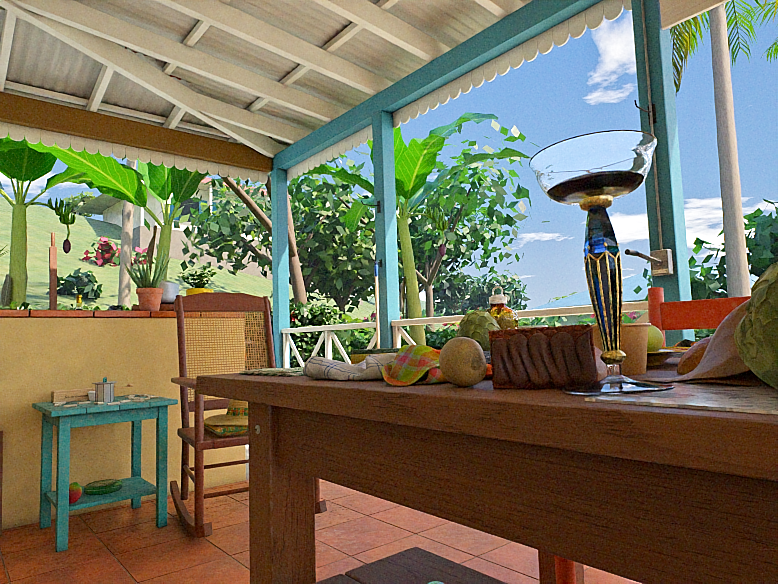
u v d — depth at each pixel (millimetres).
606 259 425
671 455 308
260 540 795
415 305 8067
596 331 620
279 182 5230
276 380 699
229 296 2875
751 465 277
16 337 2544
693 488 355
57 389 2631
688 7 2349
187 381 2251
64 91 4264
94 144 4377
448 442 526
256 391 711
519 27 3046
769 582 321
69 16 3300
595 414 344
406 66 4051
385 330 3864
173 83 4194
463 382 504
